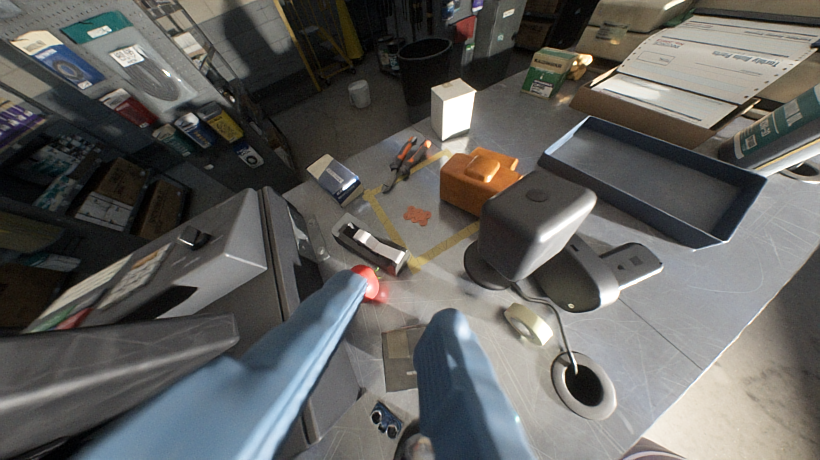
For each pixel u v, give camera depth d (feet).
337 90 10.388
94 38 2.547
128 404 0.454
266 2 7.324
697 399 2.577
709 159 0.969
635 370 0.695
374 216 1.303
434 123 1.585
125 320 0.605
